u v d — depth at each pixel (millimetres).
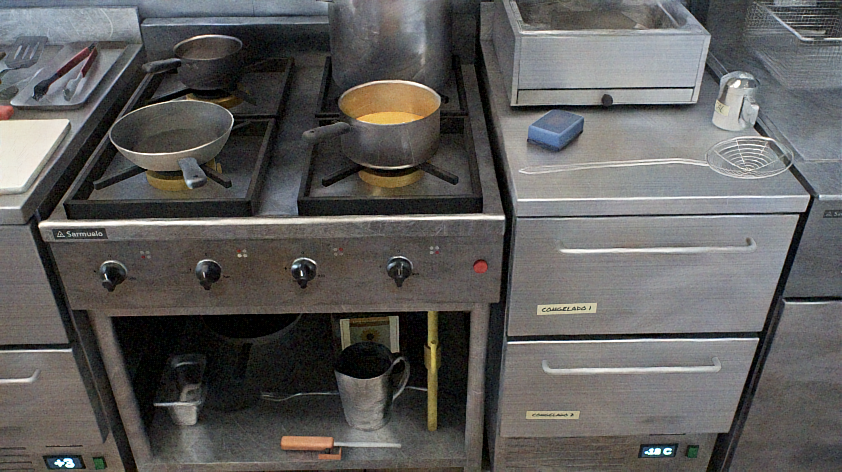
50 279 1393
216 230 1317
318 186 1431
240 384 1913
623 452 1733
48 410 1565
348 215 1326
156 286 1408
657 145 1451
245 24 1840
